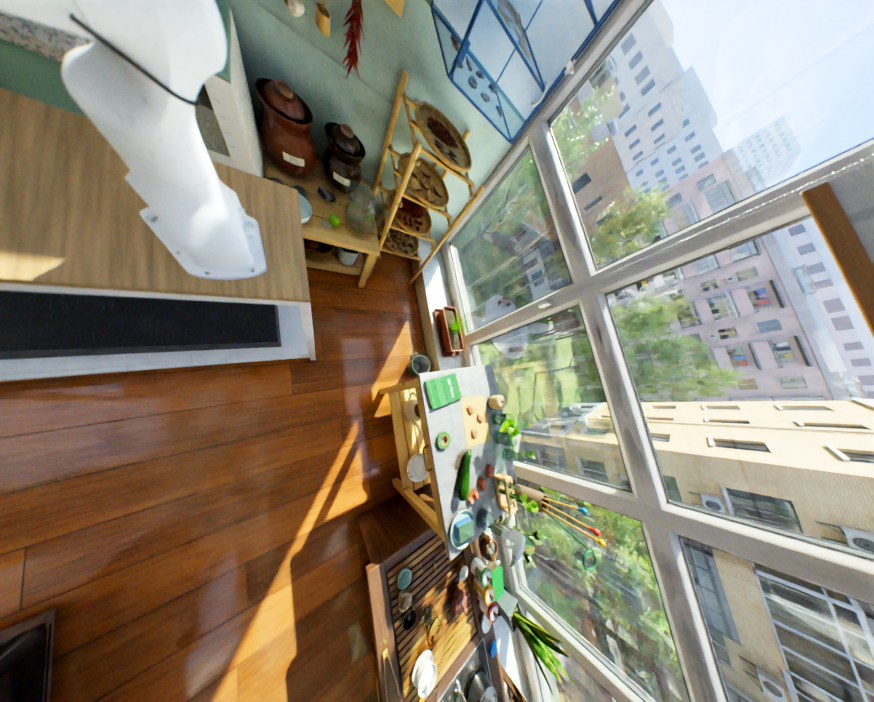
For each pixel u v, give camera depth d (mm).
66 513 666
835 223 429
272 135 783
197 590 788
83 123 350
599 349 889
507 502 835
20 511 622
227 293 420
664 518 751
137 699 667
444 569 946
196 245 361
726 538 632
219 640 792
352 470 1207
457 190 1379
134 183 317
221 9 521
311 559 1009
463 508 773
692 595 714
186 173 305
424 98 896
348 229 1058
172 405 853
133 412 790
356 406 1301
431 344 1640
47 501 651
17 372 598
